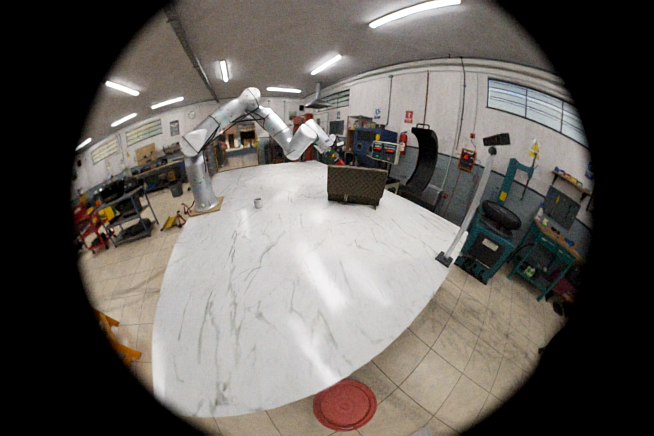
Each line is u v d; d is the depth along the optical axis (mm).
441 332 723
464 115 1459
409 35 963
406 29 859
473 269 1136
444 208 2212
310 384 137
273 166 1567
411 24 733
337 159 765
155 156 2675
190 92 2127
